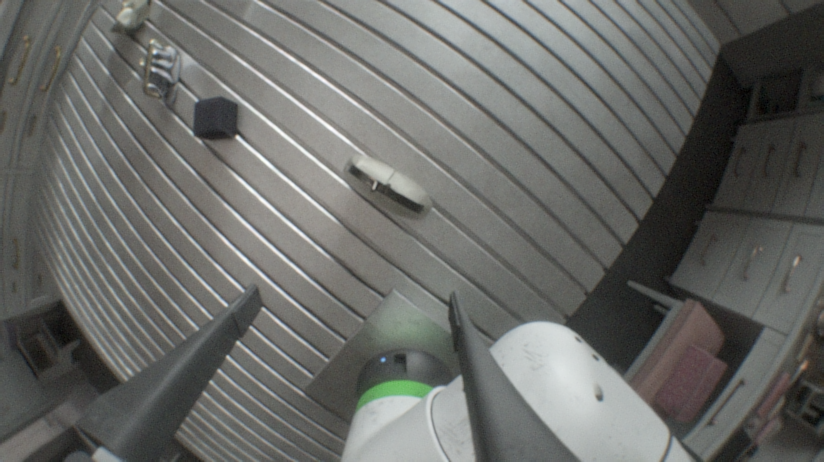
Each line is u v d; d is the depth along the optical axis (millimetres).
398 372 366
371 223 397
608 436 121
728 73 882
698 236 892
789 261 413
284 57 381
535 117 365
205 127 357
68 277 477
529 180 375
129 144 417
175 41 402
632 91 346
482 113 371
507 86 366
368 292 408
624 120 352
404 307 392
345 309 413
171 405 67
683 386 565
